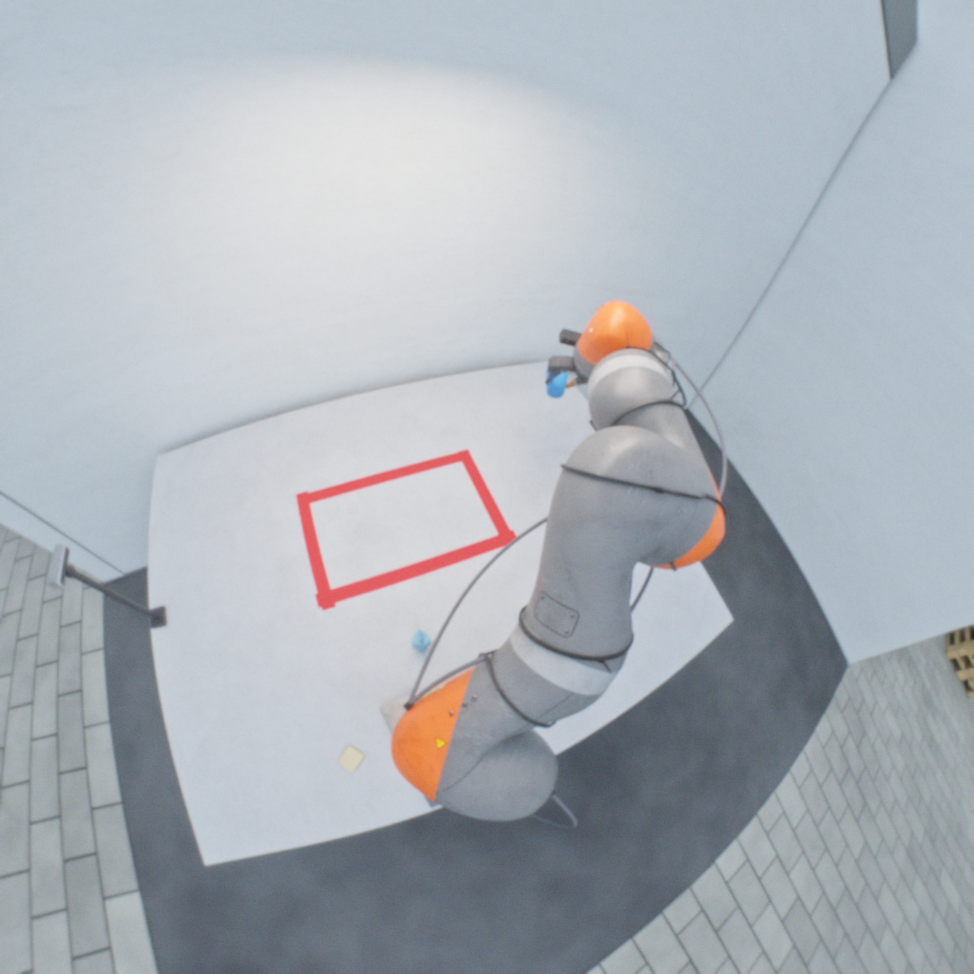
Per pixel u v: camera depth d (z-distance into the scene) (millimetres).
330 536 925
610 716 785
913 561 1267
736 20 395
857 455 1605
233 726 571
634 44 471
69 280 373
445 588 916
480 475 1138
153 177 357
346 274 884
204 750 505
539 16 384
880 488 1473
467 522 1038
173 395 829
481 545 1006
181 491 869
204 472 928
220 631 695
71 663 841
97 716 778
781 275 1713
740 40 449
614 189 957
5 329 318
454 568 952
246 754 541
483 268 1086
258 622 743
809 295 1586
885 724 1422
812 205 1232
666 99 645
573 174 867
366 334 1100
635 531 318
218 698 597
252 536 865
